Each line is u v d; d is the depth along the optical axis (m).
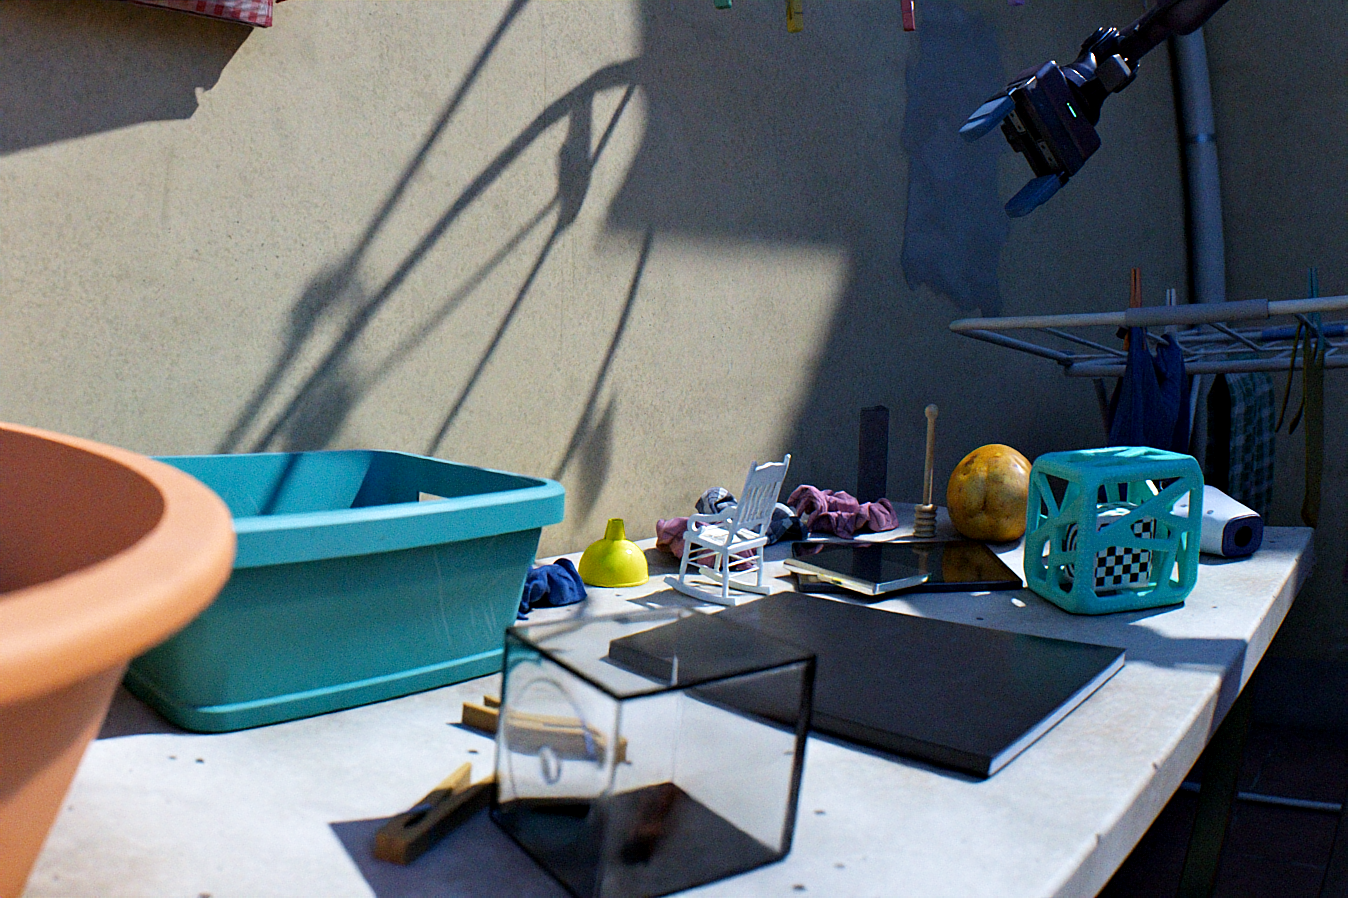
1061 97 0.765
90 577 0.193
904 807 0.282
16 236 0.588
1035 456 1.215
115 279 0.613
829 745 0.347
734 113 0.929
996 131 1.243
